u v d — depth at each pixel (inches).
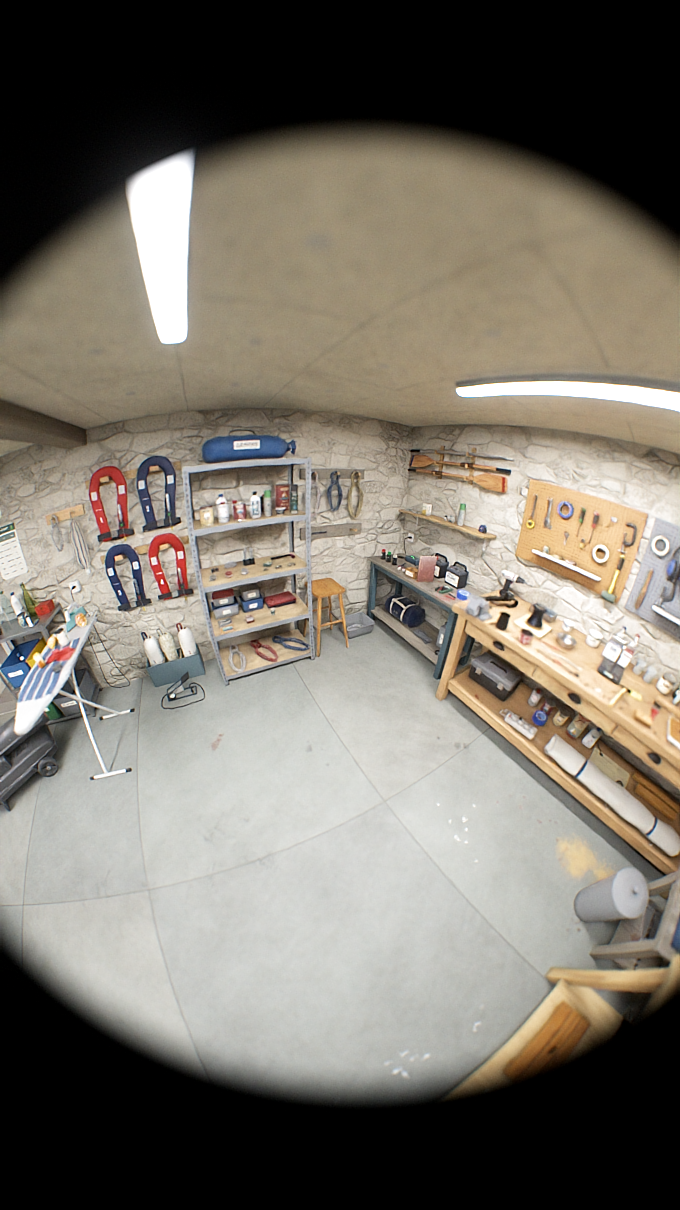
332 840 46.85
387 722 78.90
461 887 36.36
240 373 36.77
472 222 5.39
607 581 52.24
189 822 44.03
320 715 79.82
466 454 77.01
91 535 54.36
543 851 40.01
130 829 37.12
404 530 120.52
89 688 64.79
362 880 38.95
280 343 27.05
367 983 19.61
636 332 8.92
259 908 30.96
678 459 28.23
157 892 27.34
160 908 24.64
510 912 29.29
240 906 30.44
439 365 33.55
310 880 38.11
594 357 16.42
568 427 46.97
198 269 8.92
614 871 29.33
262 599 91.80
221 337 22.14
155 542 66.27
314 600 112.46
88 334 10.59
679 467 28.69
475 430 74.54
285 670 96.42
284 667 97.79
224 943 22.78
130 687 76.82
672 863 19.83
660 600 39.73
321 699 85.69
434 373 37.59
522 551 73.59
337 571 112.10
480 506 83.40
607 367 16.96
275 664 94.23
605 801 39.63
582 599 60.38
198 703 77.35
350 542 109.00
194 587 82.37
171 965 15.35
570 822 44.75
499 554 82.19
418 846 45.87
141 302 10.18
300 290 15.04
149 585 72.52
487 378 34.54
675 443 24.78
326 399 61.89
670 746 26.31
